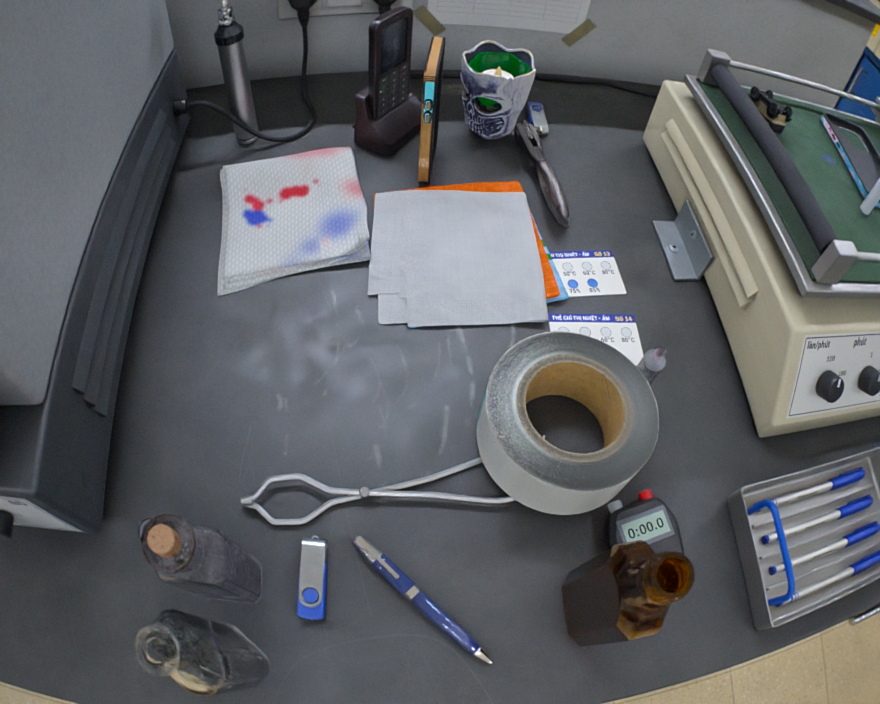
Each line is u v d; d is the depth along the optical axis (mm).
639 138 676
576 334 456
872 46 1530
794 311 420
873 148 522
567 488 380
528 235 549
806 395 437
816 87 531
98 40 340
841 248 369
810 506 429
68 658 326
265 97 666
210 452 432
